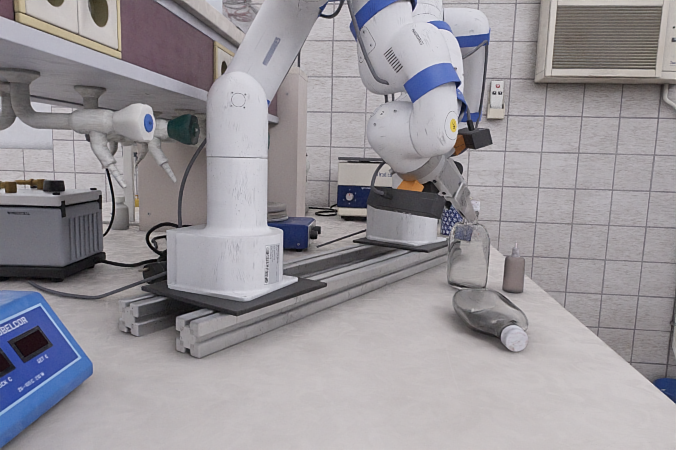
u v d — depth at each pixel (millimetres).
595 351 619
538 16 2097
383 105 706
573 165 2161
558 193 2183
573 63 1976
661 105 2094
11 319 438
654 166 2129
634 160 2134
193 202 1422
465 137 831
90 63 509
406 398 484
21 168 2422
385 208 773
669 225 2154
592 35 1963
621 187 2153
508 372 550
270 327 656
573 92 2123
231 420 436
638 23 1941
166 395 477
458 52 806
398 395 490
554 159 2166
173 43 708
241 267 641
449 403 477
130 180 1537
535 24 2103
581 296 2231
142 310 624
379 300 814
